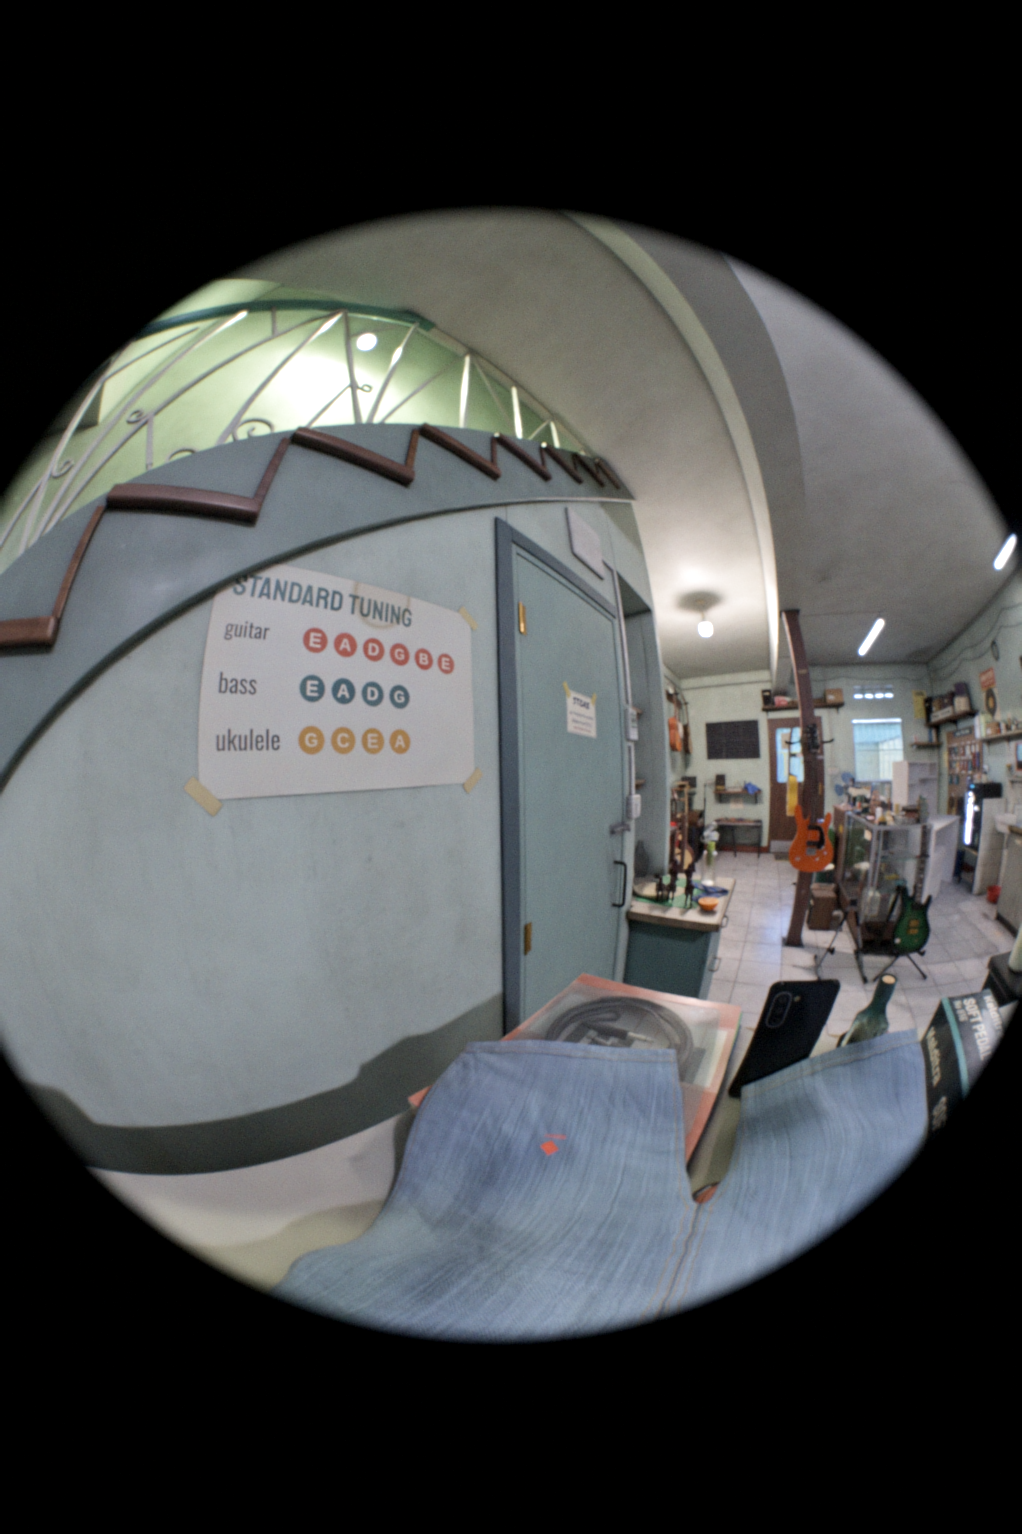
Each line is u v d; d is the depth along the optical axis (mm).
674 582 2393
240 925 313
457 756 570
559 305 360
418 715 514
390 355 1163
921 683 2272
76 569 121
